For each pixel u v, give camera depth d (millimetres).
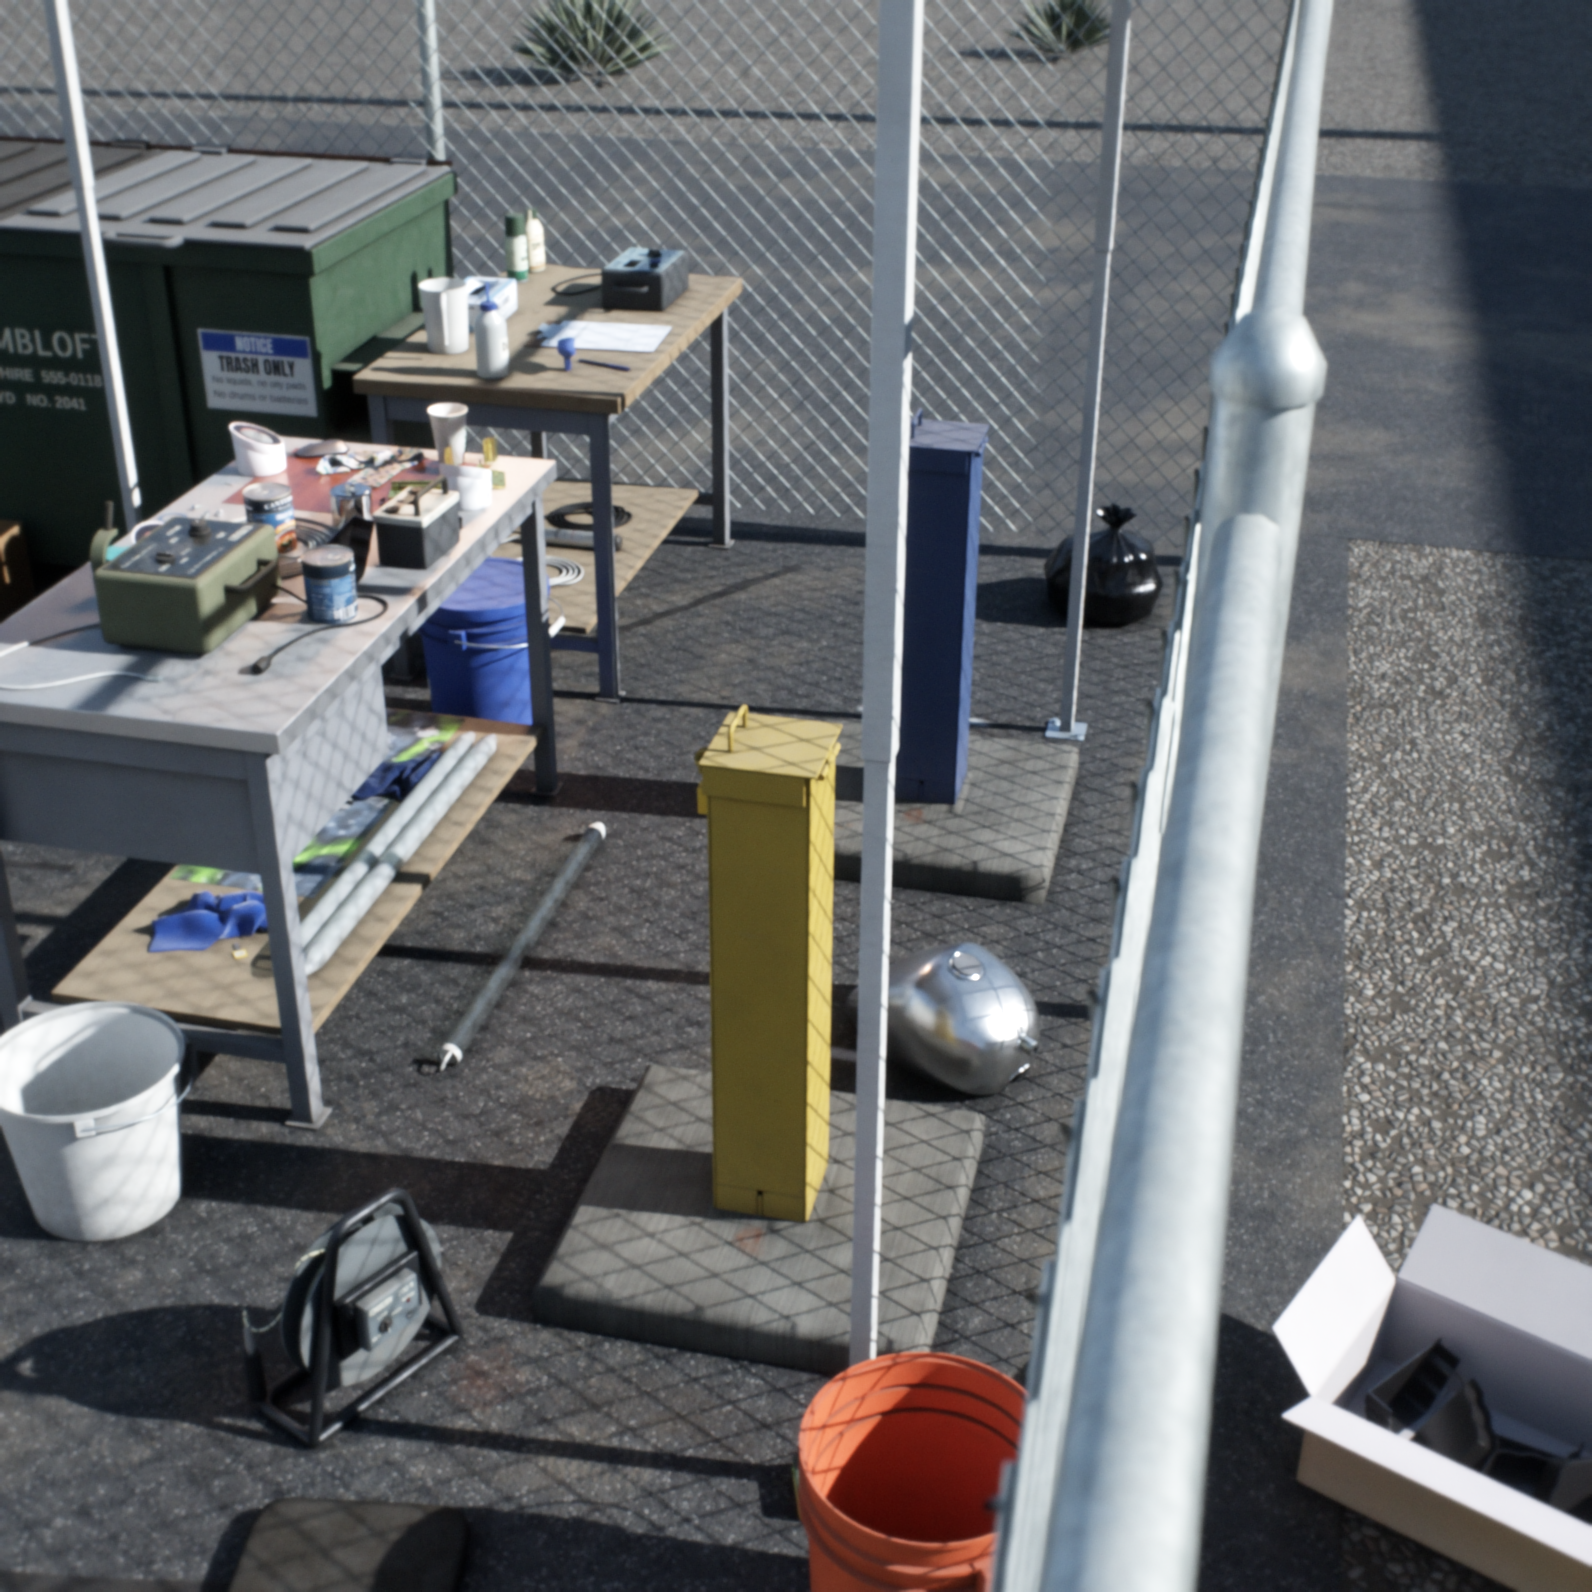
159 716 3246
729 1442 2940
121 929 3810
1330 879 4321
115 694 3315
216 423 5267
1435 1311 2993
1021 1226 3352
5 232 5126
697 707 5026
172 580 3375
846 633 5417
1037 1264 3272
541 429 4769
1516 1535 2682
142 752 3293
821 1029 3160
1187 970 648
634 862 4371
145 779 3363
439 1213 3374
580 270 5672
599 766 4753
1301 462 996
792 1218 3234
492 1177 3455
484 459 4274
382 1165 3482
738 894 2977
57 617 3583
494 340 4754
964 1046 3576
